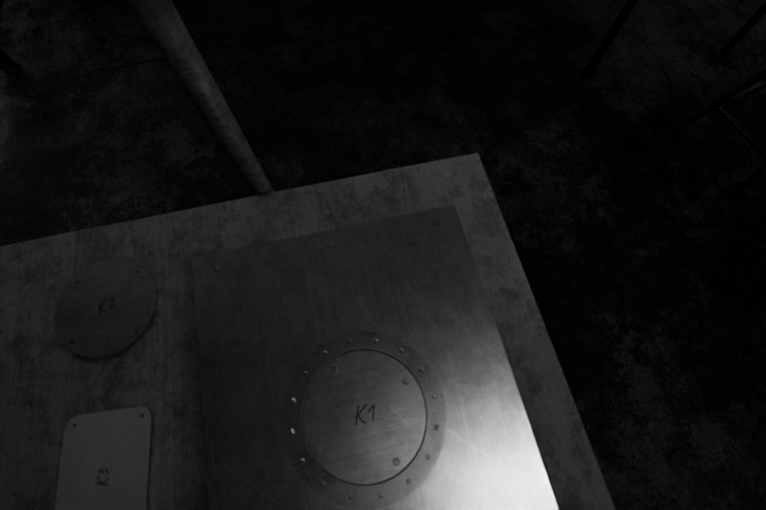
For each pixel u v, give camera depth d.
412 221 0.515
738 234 1.517
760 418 1.269
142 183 1.582
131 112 1.714
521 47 1.876
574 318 1.390
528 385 0.486
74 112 1.713
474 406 0.432
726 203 1.568
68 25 1.912
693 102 1.760
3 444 0.457
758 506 1.174
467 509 0.396
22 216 1.523
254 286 0.481
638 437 1.248
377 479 0.400
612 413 1.274
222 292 0.478
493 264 0.545
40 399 0.476
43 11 1.949
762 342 1.309
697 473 1.210
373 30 1.909
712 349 1.352
